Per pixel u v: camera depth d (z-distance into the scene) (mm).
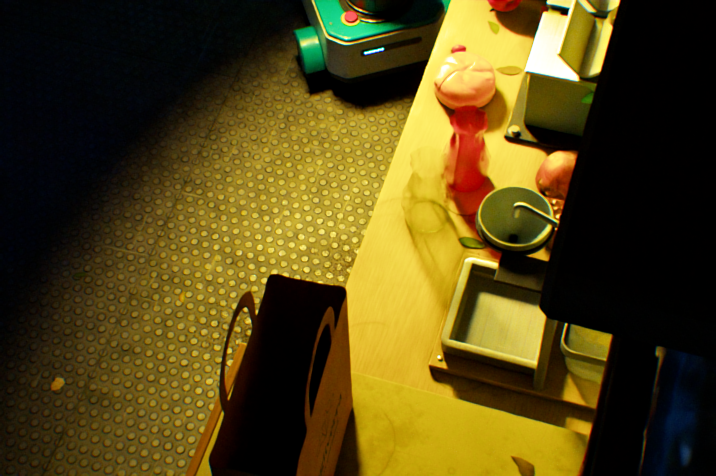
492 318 2012
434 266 2090
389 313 2041
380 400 1840
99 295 3022
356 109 3333
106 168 3240
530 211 1737
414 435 1808
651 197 370
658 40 405
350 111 3330
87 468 2770
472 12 2417
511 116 2259
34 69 3438
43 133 3310
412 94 3358
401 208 2159
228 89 3383
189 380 2886
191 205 3167
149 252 3089
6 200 3189
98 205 3174
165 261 3073
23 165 3252
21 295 3028
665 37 405
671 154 379
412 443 1801
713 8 412
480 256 2085
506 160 2213
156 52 3465
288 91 3375
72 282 3045
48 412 2849
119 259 3080
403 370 1981
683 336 358
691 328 354
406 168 2208
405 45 3245
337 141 3273
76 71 3431
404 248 2112
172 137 3294
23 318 2991
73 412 2847
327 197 3171
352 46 3192
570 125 2206
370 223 2143
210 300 3006
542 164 2156
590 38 2143
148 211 3160
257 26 3512
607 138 383
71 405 2858
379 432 1812
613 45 405
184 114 3337
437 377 1972
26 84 3408
